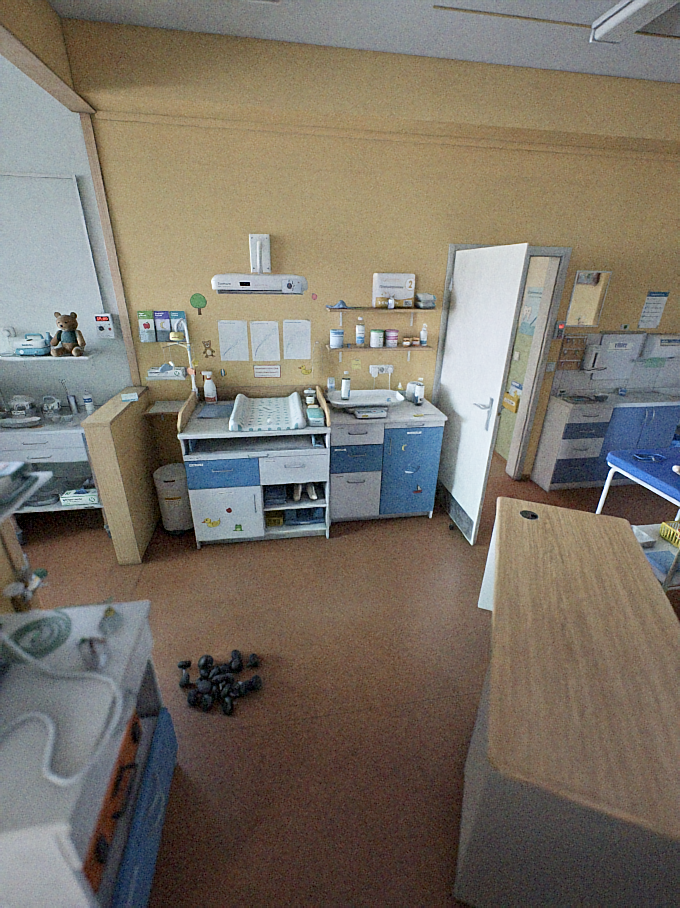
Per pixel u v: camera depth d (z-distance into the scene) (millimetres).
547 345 3459
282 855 1386
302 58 2233
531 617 1393
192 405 2900
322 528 3004
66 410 3058
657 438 3693
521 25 2018
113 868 1096
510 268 2335
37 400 2997
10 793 817
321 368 3240
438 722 1809
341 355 3215
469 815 1235
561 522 1938
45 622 1213
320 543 2993
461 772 1628
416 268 3046
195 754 1671
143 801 1213
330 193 2760
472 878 1223
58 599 2441
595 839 977
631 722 1069
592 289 3320
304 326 3086
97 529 3105
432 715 1837
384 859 1382
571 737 1031
